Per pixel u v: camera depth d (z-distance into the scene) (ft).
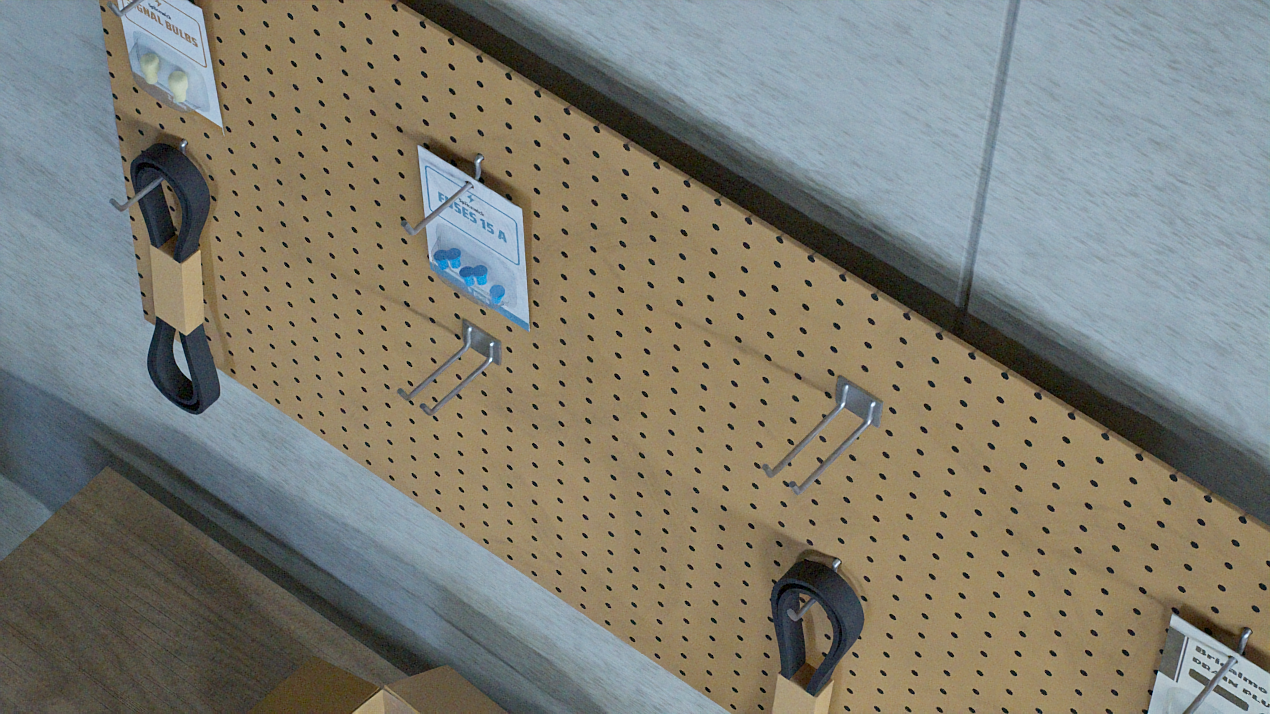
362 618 10.213
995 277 6.994
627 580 8.541
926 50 6.653
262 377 9.153
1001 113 6.628
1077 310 6.884
